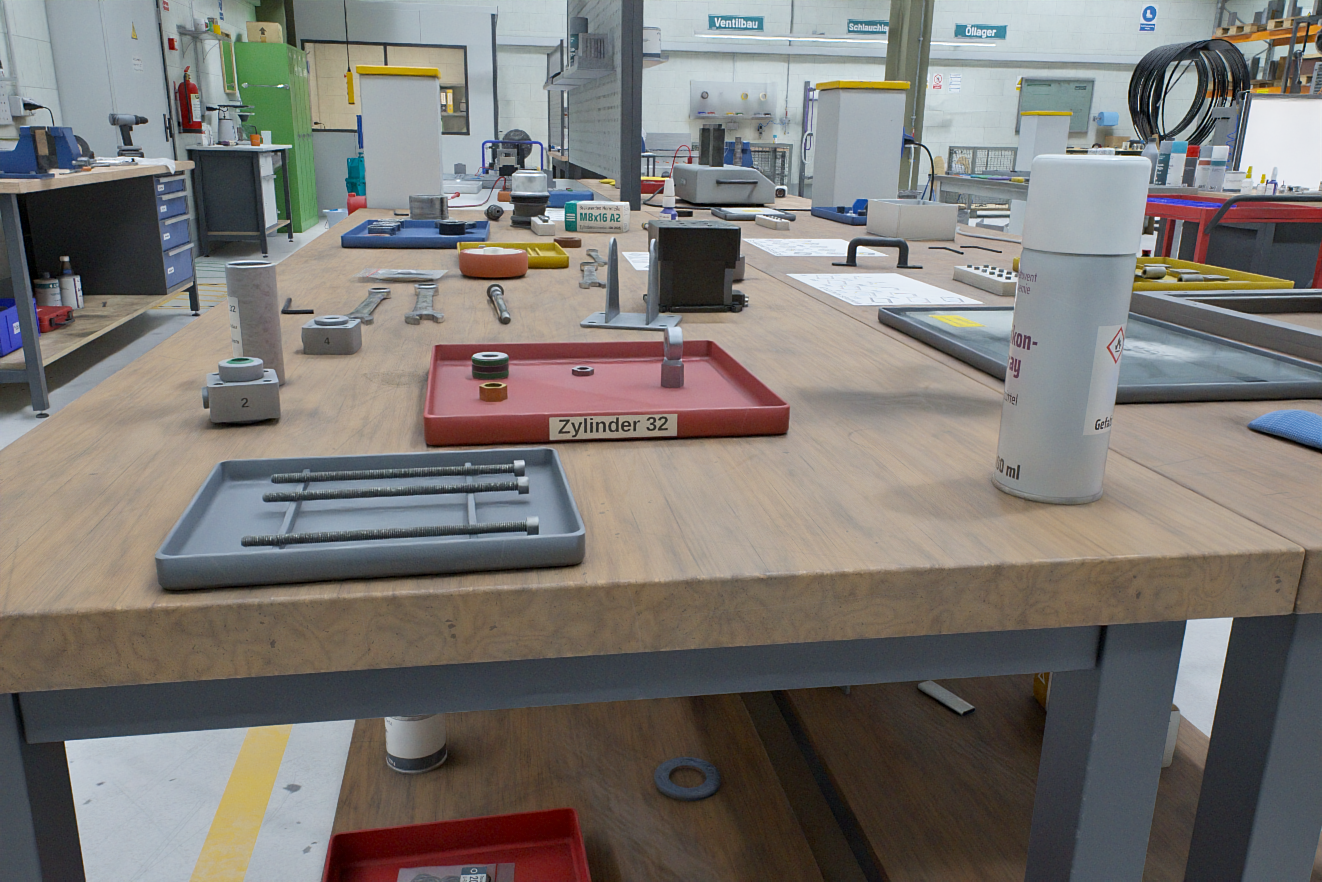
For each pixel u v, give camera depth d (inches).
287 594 19.04
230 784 71.82
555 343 37.54
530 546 20.10
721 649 22.43
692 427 29.05
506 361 35.00
